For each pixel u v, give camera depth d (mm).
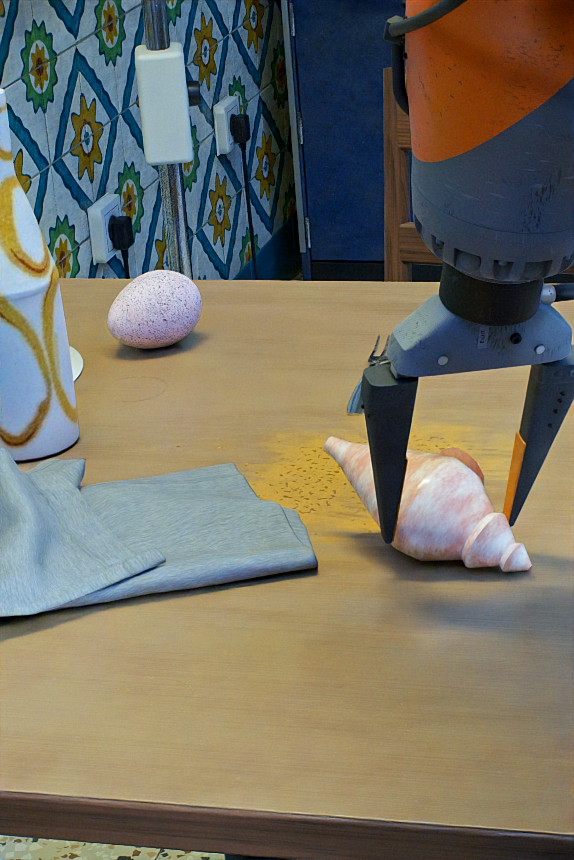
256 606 1239
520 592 1231
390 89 2228
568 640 1173
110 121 3203
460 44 1014
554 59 1004
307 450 1448
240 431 1491
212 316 1723
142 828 1057
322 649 1184
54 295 1445
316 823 1030
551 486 1365
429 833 1015
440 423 1477
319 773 1064
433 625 1201
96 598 1247
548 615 1202
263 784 1058
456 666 1155
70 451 1480
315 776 1062
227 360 1625
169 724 1120
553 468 1391
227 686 1154
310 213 3948
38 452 1466
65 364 1465
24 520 1293
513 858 1009
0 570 1253
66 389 1469
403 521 1244
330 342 1645
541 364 1197
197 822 1047
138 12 3292
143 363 1633
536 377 1205
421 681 1143
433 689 1134
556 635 1179
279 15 4006
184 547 1306
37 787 1072
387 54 3789
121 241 3155
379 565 1277
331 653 1179
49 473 1386
